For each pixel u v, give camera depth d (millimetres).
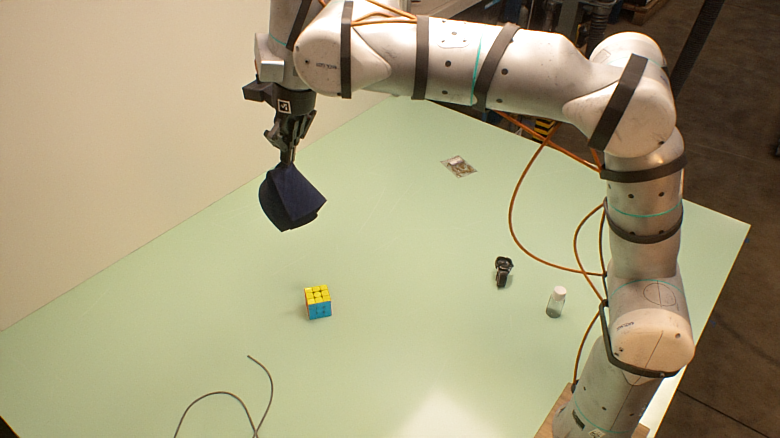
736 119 3724
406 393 1263
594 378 1026
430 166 1919
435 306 1455
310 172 1877
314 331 1386
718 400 2147
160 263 1547
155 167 1520
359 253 1594
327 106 1989
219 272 1527
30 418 1198
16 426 1184
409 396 1258
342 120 2093
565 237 1665
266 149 1834
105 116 1346
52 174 1302
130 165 1456
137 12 1302
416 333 1389
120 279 1500
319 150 1975
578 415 1103
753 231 2885
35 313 1408
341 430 1193
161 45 1384
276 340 1363
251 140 1763
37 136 1240
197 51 1473
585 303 1474
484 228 1687
